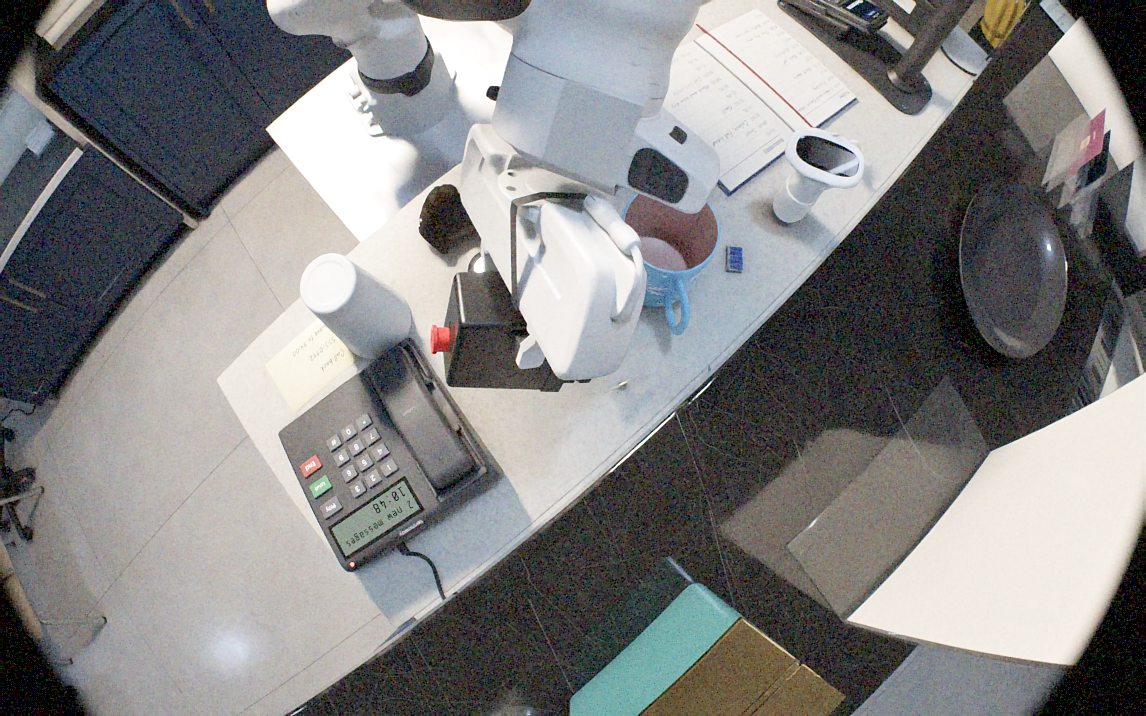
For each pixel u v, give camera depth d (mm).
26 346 1084
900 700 1145
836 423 288
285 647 1226
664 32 237
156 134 1096
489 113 879
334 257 495
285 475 597
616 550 276
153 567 1265
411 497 534
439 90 838
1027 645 97
